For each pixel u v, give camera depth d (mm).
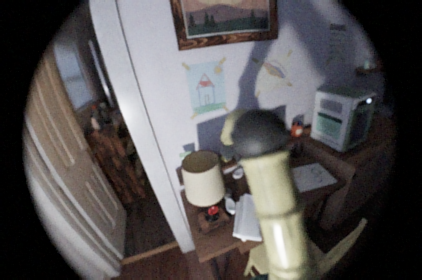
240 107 1045
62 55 1582
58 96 1149
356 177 1042
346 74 1277
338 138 1065
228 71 923
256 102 1071
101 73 2326
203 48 828
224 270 1264
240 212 852
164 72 811
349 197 1148
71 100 1654
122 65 720
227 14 788
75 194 1059
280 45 966
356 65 1284
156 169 997
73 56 1891
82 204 1104
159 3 678
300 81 1130
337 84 1282
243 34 847
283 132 262
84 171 1282
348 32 1110
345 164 1039
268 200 260
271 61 988
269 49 952
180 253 1440
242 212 848
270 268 270
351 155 1041
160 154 963
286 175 259
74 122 1326
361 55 1263
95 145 1656
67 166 1079
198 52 827
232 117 376
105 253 1218
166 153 994
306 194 937
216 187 683
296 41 991
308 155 1357
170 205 1149
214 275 1239
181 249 1473
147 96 828
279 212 253
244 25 838
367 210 1436
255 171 269
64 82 1564
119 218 1674
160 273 1295
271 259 273
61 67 1485
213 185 670
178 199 1172
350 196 1149
